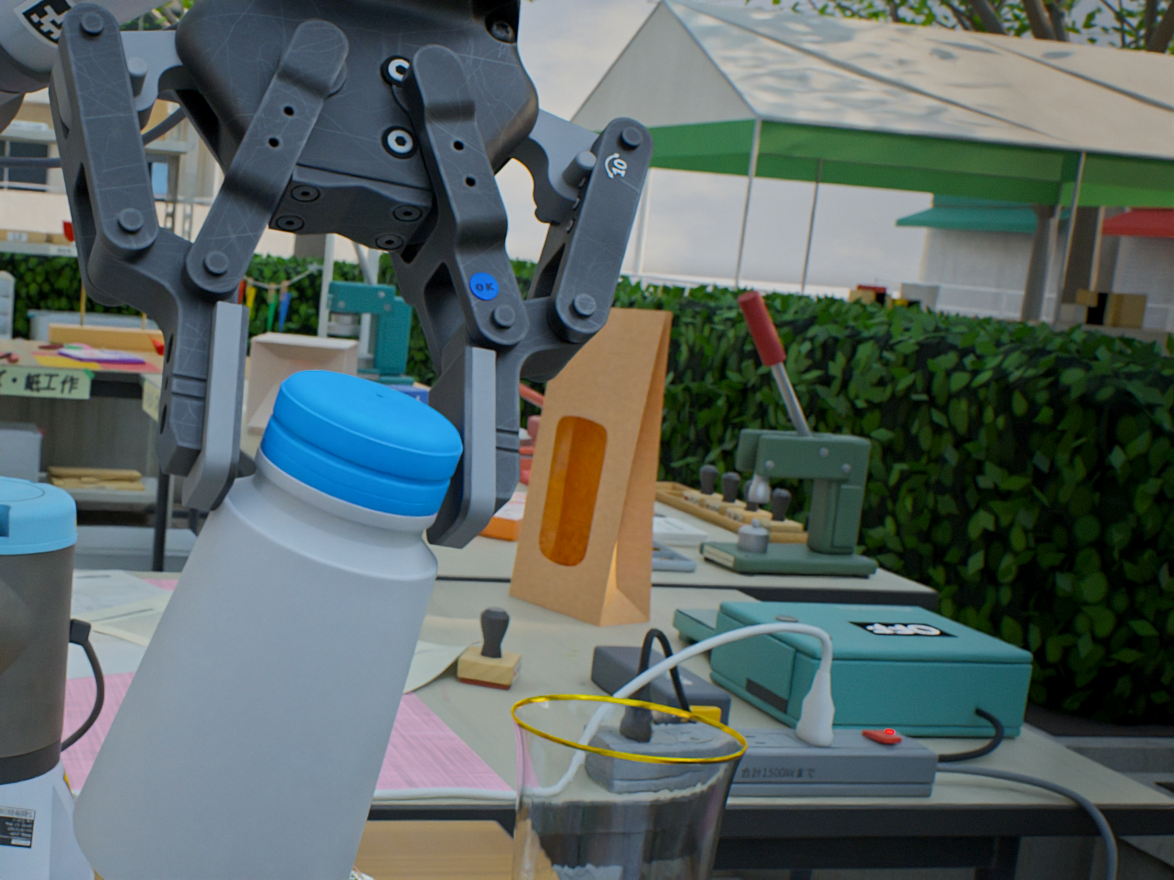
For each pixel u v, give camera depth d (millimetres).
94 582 1453
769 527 1933
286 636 308
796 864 1070
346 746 318
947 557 2282
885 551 2488
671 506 2145
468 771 1024
